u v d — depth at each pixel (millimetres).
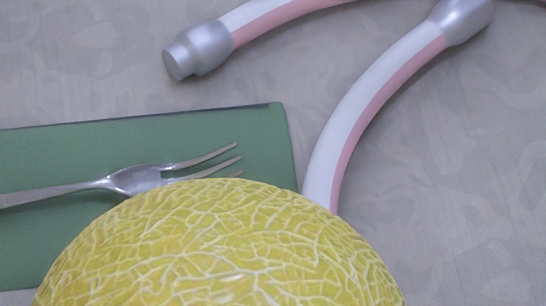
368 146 641
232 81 656
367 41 672
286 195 481
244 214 453
